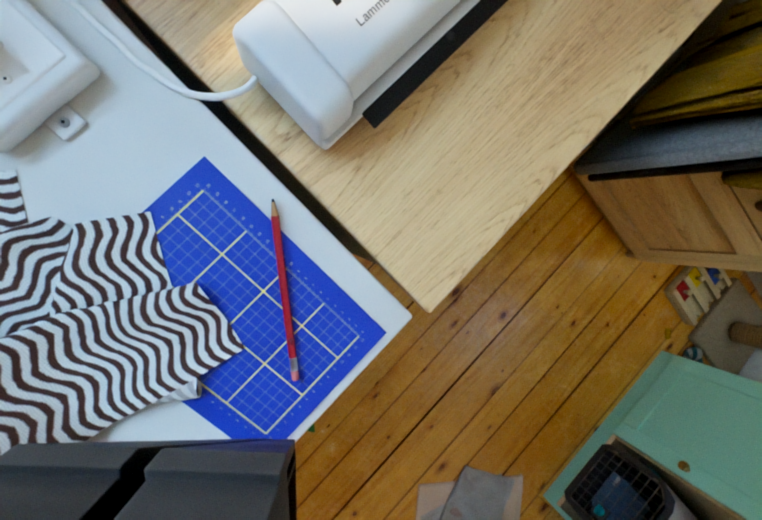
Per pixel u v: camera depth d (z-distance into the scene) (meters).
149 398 0.287
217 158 0.295
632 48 0.404
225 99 0.288
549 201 1.260
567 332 1.333
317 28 0.257
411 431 1.210
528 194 0.389
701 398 1.223
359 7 0.263
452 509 1.265
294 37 0.252
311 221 0.319
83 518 0.054
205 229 0.296
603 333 1.376
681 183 0.945
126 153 0.279
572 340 1.343
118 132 0.276
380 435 1.183
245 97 0.310
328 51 0.261
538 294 1.285
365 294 0.338
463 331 1.224
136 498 0.057
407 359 1.181
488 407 1.278
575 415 1.380
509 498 1.324
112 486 0.059
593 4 0.387
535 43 0.374
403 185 0.353
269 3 0.249
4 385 0.250
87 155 0.273
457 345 1.223
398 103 0.311
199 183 0.292
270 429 0.325
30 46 0.238
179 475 0.060
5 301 0.264
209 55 0.300
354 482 1.176
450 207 0.367
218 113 0.656
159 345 0.290
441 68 0.351
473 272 1.212
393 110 0.311
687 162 0.520
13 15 0.234
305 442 1.121
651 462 1.207
